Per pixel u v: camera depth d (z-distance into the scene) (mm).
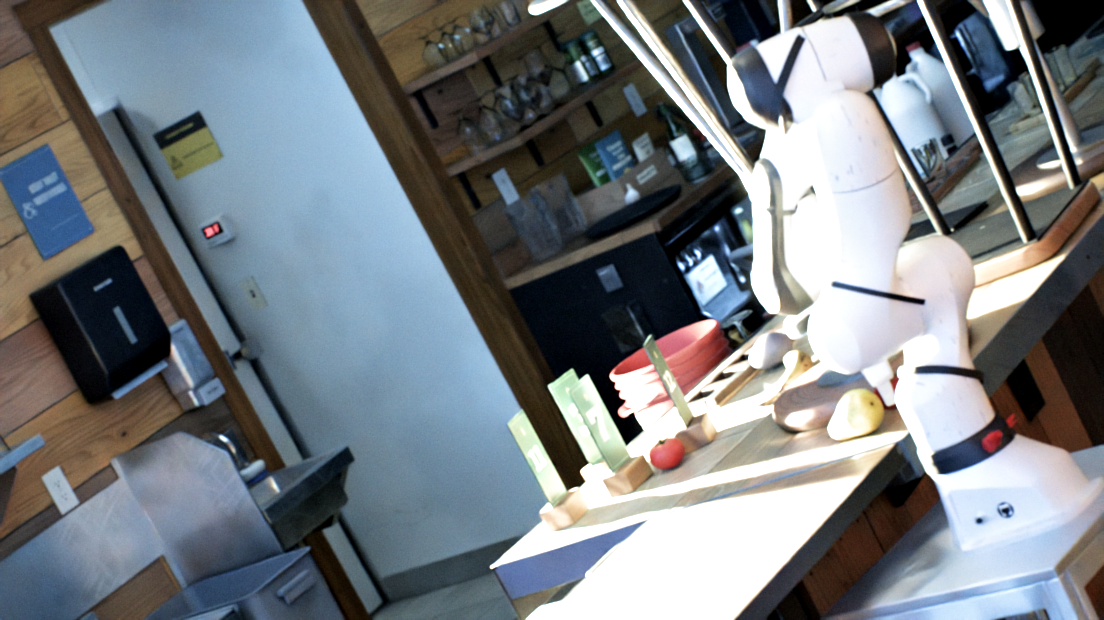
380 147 8136
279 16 8134
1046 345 4442
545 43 8758
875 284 3172
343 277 8441
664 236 7941
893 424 3572
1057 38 10349
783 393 3938
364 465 8737
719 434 4050
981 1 4581
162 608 6666
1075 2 10595
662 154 8609
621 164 8427
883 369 3531
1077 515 3172
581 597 3524
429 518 8682
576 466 8253
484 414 8367
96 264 6732
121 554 6662
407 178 8131
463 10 8468
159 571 6753
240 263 8655
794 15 10062
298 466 6971
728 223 8240
